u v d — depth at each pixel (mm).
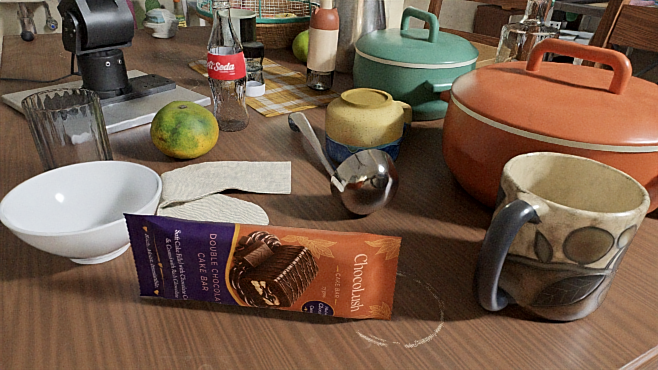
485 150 448
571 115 407
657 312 371
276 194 506
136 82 753
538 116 414
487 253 317
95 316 345
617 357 331
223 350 321
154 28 1094
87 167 434
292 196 504
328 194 510
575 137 395
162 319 344
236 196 499
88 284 374
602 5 2512
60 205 420
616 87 443
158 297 363
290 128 670
